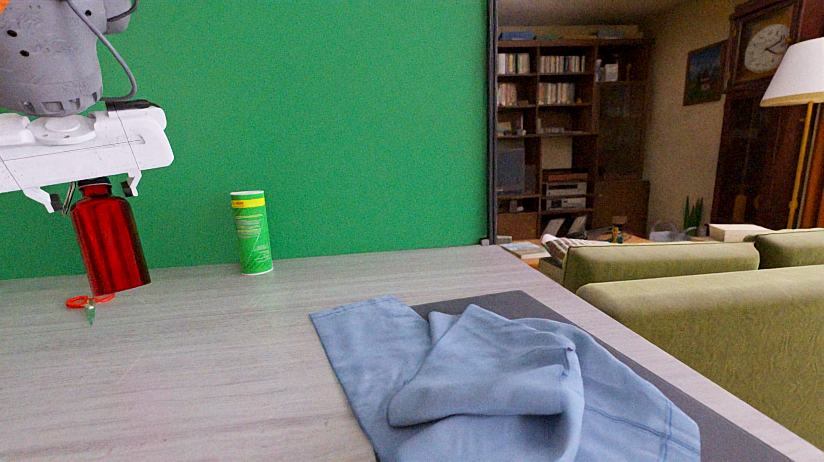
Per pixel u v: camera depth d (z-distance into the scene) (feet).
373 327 1.614
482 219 3.058
